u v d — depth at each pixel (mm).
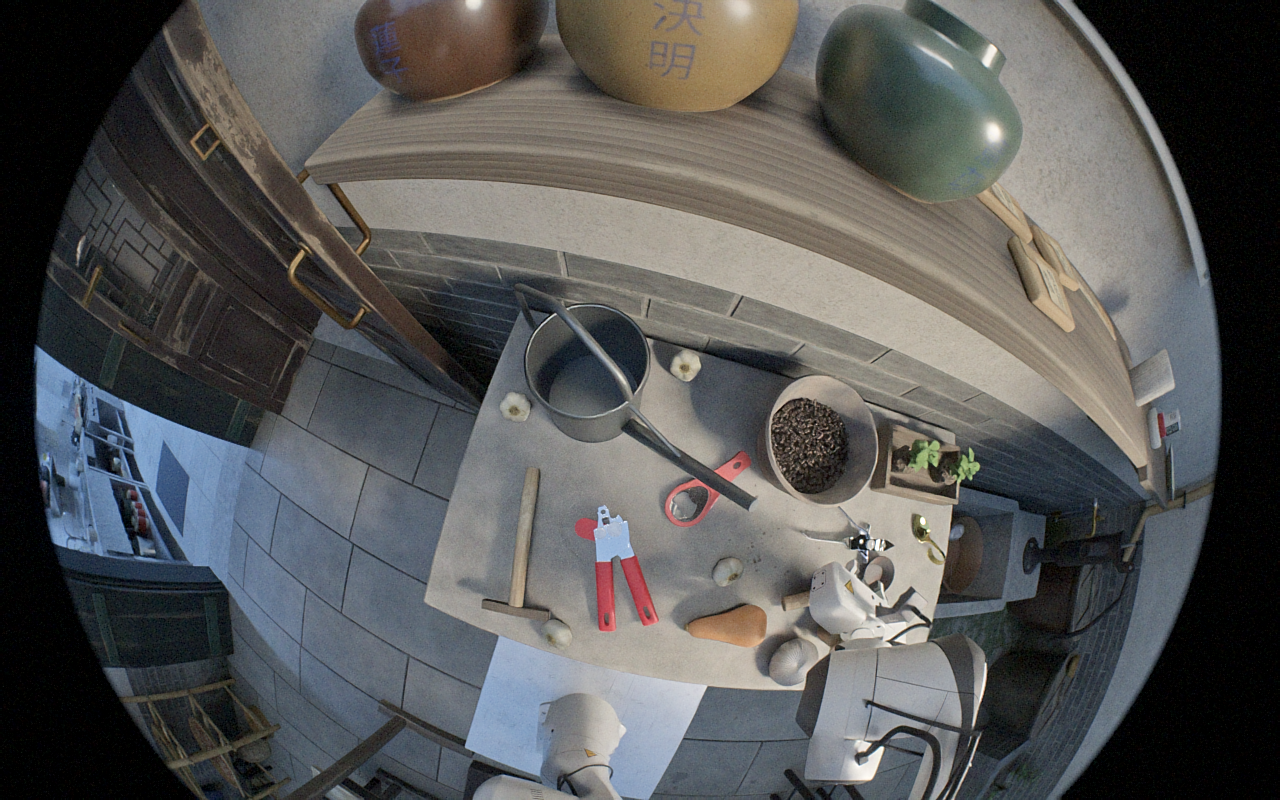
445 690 993
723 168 121
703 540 516
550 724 472
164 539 911
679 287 481
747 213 128
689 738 972
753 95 147
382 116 141
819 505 437
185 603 582
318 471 1240
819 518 528
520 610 436
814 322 456
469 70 122
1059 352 108
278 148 286
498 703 543
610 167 124
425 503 1238
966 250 121
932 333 373
